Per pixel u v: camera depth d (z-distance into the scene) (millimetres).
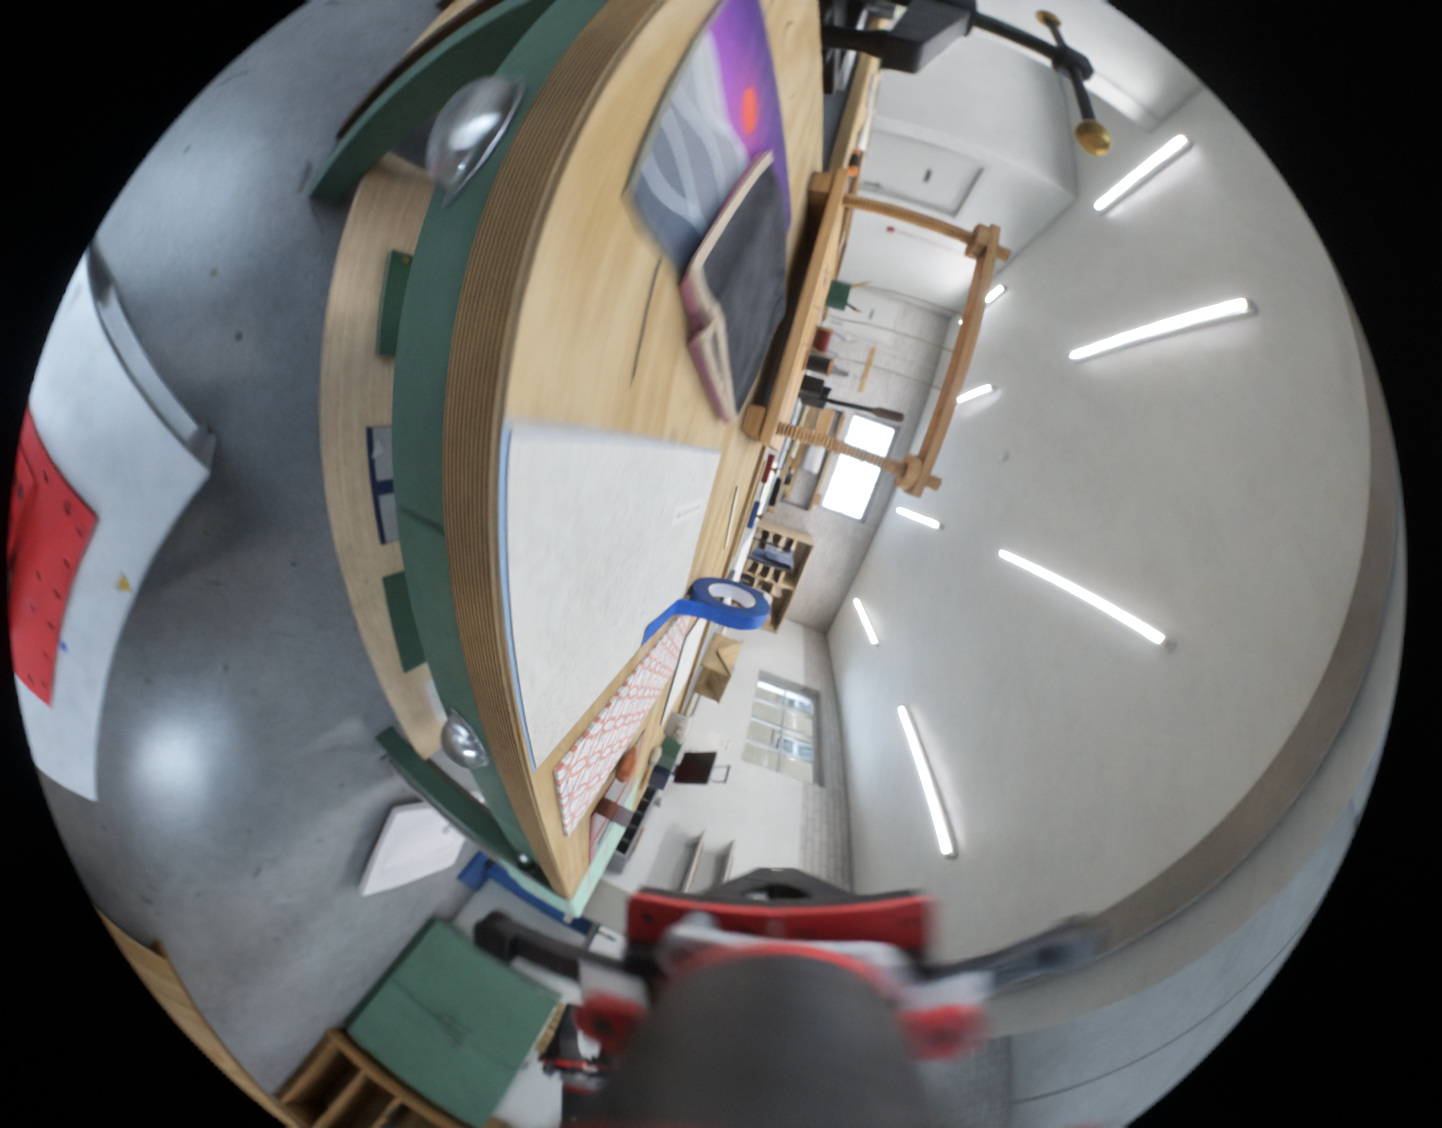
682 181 82
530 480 97
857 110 279
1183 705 411
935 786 1751
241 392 182
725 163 95
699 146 74
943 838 1361
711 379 209
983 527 2322
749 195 120
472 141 52
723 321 156
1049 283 1379
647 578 256
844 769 3220
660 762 924
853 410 4856
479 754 240
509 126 54
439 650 199
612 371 116
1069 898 471
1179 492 567
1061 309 1307
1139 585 779
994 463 2309
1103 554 1041
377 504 471
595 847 428
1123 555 903
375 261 247
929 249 2485
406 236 264
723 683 1309
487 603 107
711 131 72
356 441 385
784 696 4531
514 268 60
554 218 55
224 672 228
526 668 130
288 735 378
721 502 457
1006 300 2118
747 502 751
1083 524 1218
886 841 1915
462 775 1120
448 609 172
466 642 123
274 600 352
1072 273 1066
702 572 514
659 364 147
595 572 167
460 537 99
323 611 481
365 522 457
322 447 325
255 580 303
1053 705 1125
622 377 124
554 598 136
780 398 364
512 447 84
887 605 3972
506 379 73
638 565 226
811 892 77
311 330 261
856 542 5631
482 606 108
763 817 2512
